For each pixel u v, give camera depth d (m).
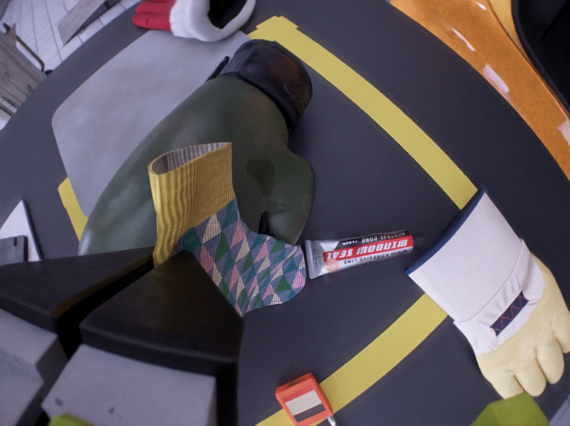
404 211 0.287
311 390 0.234
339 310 0.269
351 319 0.266
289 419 0.243
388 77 0.328
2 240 0.297
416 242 0.261
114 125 0.338
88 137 0.338
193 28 0.318
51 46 1.586
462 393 0.233
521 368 0.206
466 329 0.233
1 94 0.918
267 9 0.374
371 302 0.268
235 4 0.358
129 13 0.410
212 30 0.326
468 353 0.244
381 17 0.358
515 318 0.217
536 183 0.281
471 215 0.253
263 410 0.248
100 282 0.053
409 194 0.291
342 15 0.362
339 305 0.270
